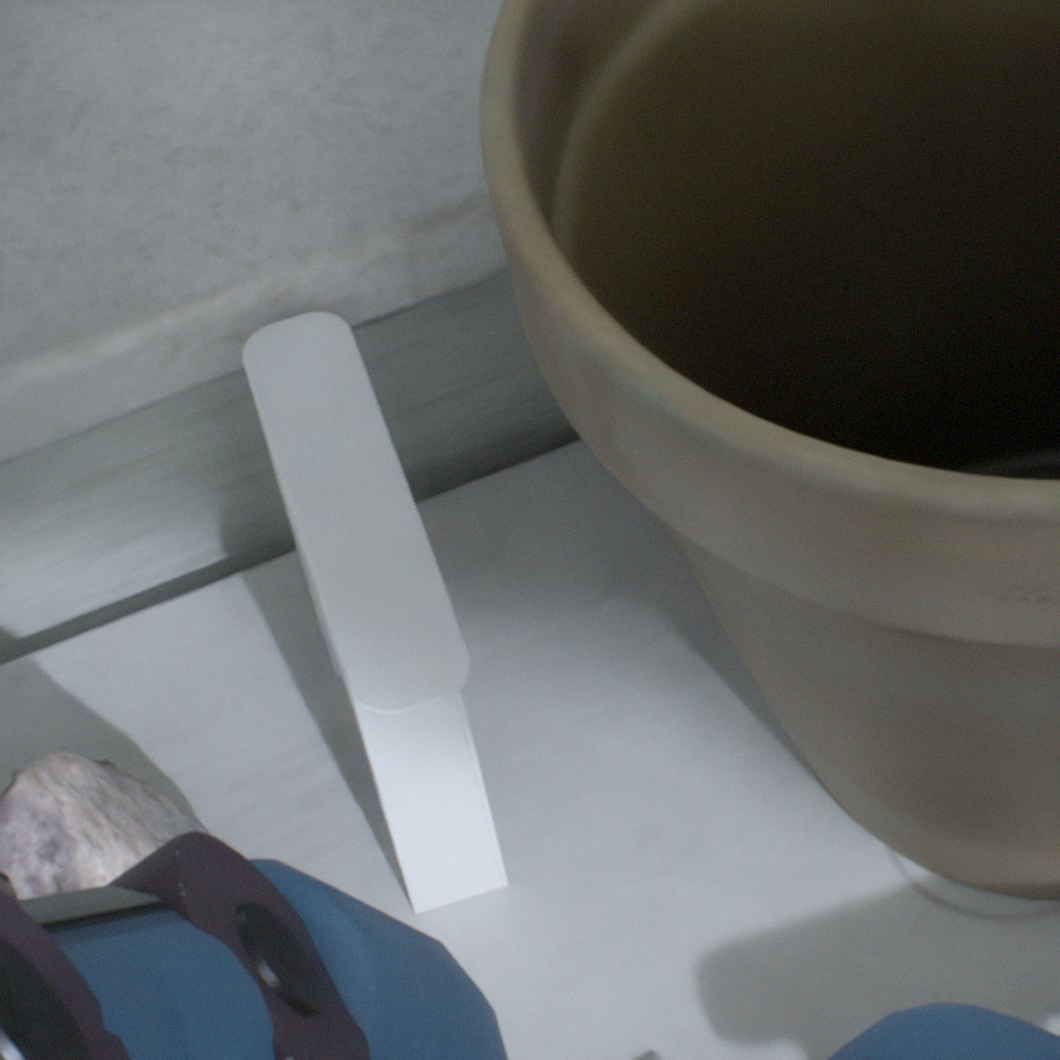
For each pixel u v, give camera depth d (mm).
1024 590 579
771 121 754
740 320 765
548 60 676
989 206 791
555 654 822
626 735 802
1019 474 832
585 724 806
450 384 863
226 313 771
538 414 886
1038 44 765
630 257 715
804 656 661
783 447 575
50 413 770
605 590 835
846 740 697
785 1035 738
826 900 762
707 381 754
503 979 758
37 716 829
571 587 837
